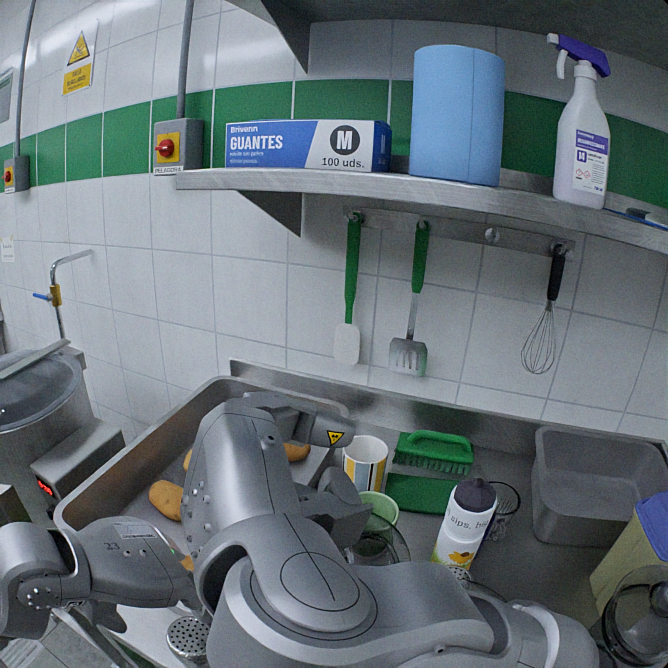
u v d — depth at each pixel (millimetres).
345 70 698
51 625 995
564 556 564
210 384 883
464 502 457
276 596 103
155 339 1125
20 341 1484
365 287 854
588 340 722
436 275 793
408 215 763
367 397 923
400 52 650
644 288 640
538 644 124
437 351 849
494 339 796
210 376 1096
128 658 624
